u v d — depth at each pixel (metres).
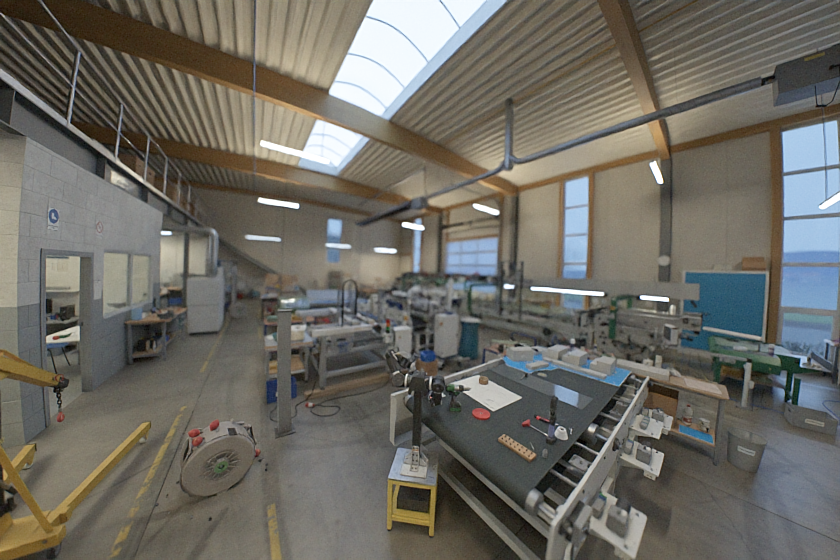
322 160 5.739
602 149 7.455
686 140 6.331
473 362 5.218
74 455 1.928
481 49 4.389
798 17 2.999
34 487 1.564
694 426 2.578
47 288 4.112
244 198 13.199
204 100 5.821
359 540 1.556
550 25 3.795
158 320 4.140
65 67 4.267
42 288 2.200
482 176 6.380
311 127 7.240
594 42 3.954
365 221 12.921
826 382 4.029
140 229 4.356
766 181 5.201
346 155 9.844
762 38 3.367
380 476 2.133
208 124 6.903
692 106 3.115
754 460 2.071
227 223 12.748
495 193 12.070
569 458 1.580
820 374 4.426
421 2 4.077
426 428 2.452
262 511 1.696
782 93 2.379
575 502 1.144
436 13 4.221
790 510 1.654
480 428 1.703
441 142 7.914
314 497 1.864
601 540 1.567
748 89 2.667
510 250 11.113
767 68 3.888
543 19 3.661
